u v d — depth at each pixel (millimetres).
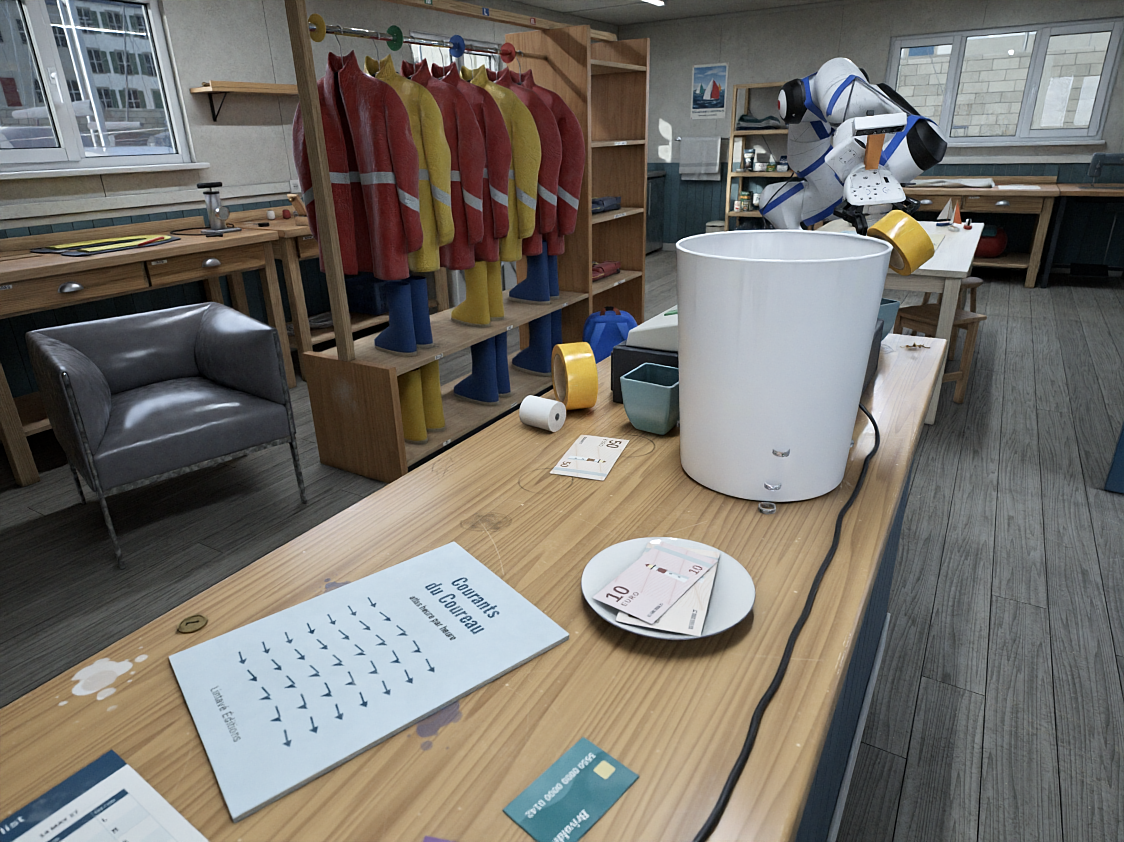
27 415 3240
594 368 1132
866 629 1201
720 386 841
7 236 3376
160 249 3329
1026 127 6380
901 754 1633
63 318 3641
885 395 1213
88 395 2266
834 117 1615
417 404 3041
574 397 1138
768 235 975
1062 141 6211
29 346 2554
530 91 3311
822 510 857
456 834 474
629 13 7147
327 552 801
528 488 932
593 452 1026
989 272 6736
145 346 2770
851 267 755
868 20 6709
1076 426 3332
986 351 4449
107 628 2141
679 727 553
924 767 1599
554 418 1094
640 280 4638
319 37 2502
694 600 667
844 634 648
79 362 2374
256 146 4402
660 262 7774
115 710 587
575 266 4023
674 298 6098
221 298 4274
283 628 670
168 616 701
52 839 478
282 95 4462
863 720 1493
